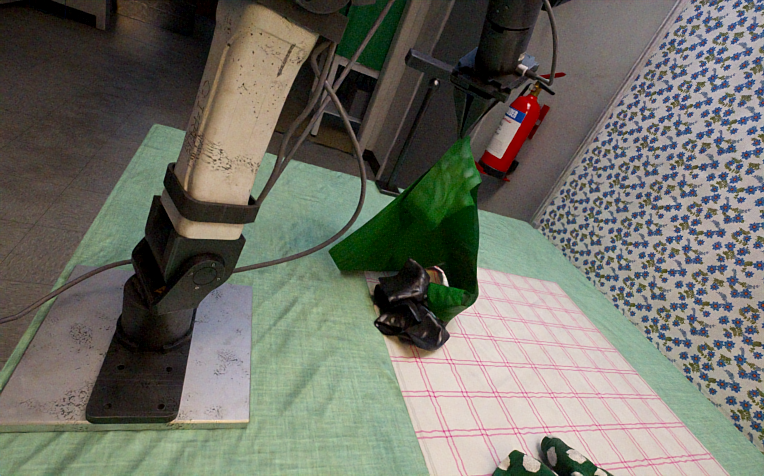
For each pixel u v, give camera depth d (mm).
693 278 844
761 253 748
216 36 284
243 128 306
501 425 514
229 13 272
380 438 432
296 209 773
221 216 331
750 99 808
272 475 358
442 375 548
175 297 346
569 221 1158
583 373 687
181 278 337
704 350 803
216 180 319
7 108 1989
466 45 2270
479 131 1987
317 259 662
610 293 1005
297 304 554
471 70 484
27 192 1564
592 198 1102
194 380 390
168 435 352
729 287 784
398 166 994
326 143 3417
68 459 311
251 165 330
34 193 1575
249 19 258
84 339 381
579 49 1487
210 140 298
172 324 377
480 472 444
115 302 428
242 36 265
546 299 870
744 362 743
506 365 622
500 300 787
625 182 1022
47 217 1497
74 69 2676
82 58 2884
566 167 1181
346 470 388
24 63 2465
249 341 454
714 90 871
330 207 835
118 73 2913
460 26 2378
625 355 801
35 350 355
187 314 388
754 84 806
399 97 3060
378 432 437
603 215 1062
